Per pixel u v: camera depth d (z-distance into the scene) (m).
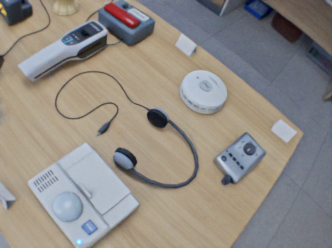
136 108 0.565
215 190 0.511
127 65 0.620
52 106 0.523
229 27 2.179
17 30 0.606
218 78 0.615
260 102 0.656
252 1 2.466
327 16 1.825
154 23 0.656
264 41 2.202
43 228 0.405
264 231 1.347
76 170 0.432
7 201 0.409
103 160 0.453
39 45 0.596
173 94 0.606
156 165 0.511
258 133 0.605
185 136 0.538
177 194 0.491
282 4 2.061
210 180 0.520
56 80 0.557
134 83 0.597
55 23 0.643
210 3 2.207
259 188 0.534
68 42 0.544
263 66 2.019
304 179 1.574
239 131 0.595
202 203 0.492
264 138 0.601
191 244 0.449
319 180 1.597
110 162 0.494
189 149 0.544
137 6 0.744
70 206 0.380
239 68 1.937
